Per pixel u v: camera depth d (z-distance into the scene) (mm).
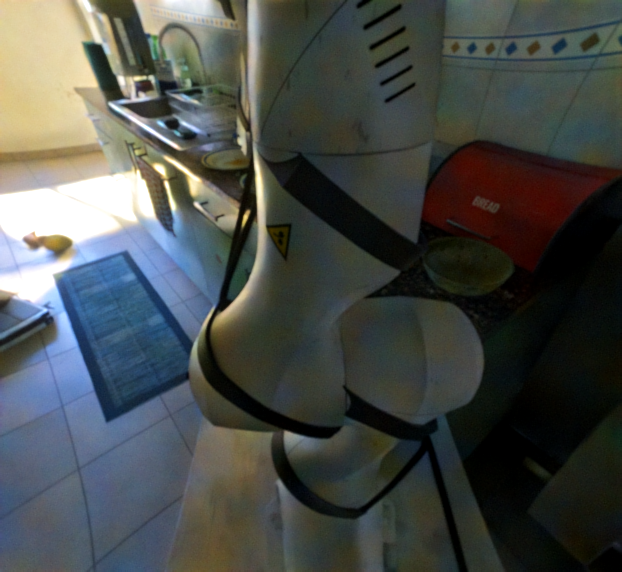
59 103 3806
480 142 994
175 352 1802
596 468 992
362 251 214
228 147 1445
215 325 299
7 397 1633
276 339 253
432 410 302
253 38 185
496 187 862
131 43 2025
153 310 2045
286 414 285
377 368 282
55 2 3568
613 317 990
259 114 197
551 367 1177
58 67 3704
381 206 202
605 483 995
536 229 789
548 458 1324
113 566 1166
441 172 956
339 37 161
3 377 1716
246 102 500
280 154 196
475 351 296
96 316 2012
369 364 282
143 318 1995
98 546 1203
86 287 2213
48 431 1499
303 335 245
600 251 932
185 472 1353
